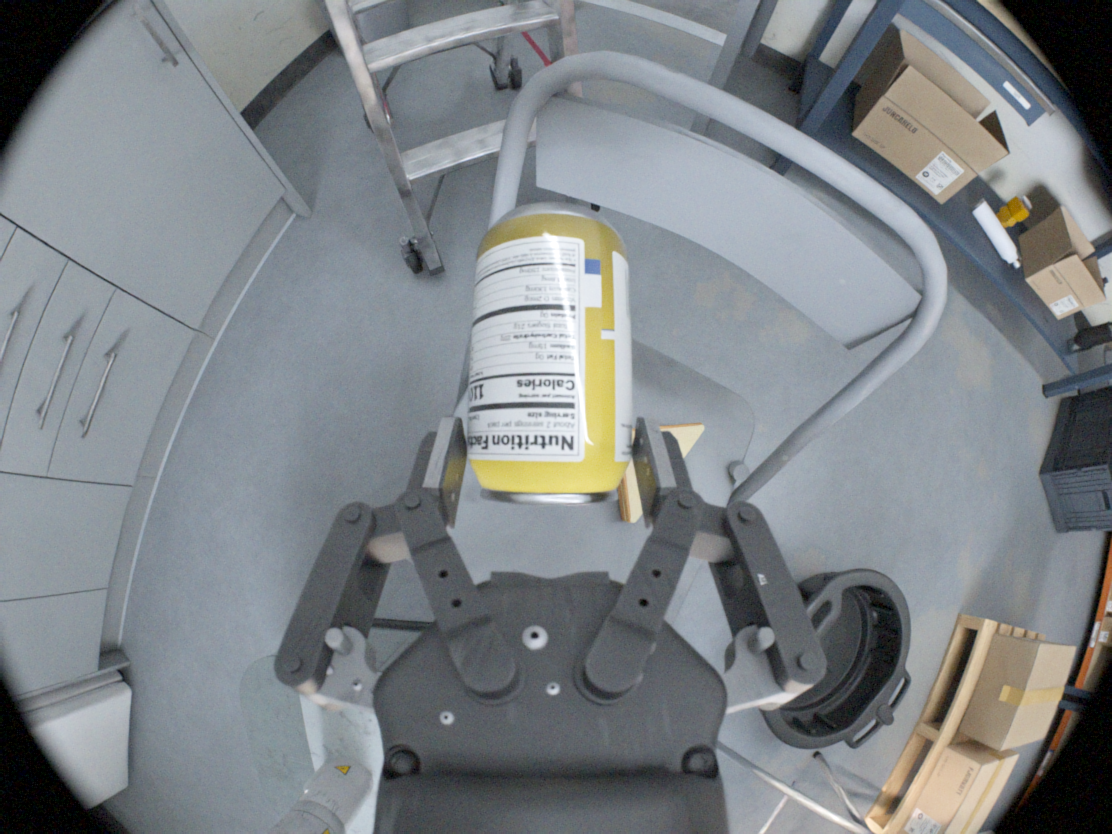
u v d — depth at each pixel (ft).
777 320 3.421
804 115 2.919
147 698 2.573
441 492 0.430
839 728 2.355
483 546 1.607
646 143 0.957
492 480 0.495
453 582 0.322
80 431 1.865
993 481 3.211
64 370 1.611
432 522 0.387
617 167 1.084
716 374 3.314
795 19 3.248
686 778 0.183
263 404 3.178
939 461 3.235
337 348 3.278
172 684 2.645
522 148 1.033
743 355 3.351
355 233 3.477
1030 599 2.942
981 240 3.038
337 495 3.069
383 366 3.259
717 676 0.277
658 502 0.437
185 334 2.661
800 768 2.690
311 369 3.241
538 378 0.466
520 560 1.601
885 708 2.309
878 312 0.995
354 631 0.320
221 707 2.654
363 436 3.156
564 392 0.465
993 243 3.014
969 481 3.205
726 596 0.389
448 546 0.348
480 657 0.267
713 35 4.222
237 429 3.132
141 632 2.719
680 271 3.470
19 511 1.357
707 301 3.427
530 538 1.618
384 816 0.167
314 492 3.066
